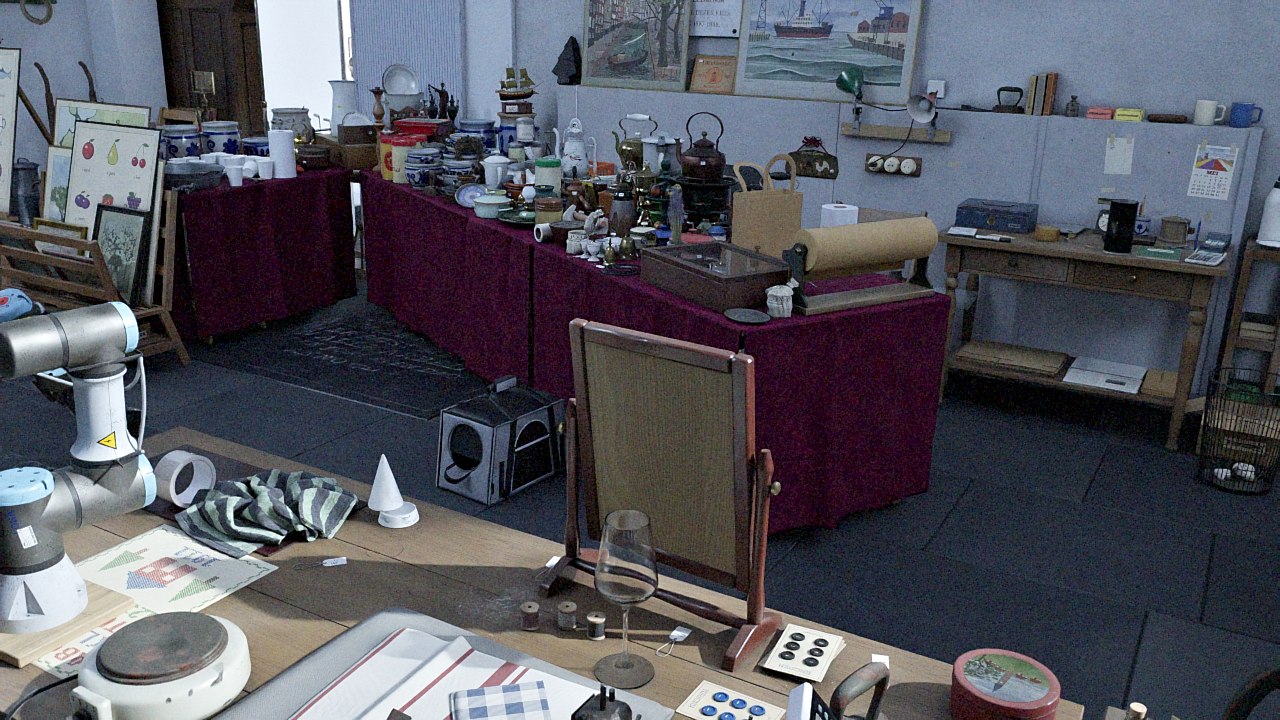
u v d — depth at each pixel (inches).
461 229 185.61
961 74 192.33
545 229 161.30
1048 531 140.20
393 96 233.06
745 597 123.30
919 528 140.21
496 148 247.18
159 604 62.68
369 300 230.10
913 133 192.80
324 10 286.85
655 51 218.01
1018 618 119.68
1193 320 160.02
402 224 210.96
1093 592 125.49
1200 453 157.17
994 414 181.21
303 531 70.26
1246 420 160.92
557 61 234.47
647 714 52.90
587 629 61.17
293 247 218.54
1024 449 166.73
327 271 226.43
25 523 57.40
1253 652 114.20
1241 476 155.61
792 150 207.27
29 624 58.27
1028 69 186.47
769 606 120.93
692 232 148.57
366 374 193.65
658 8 215.92
